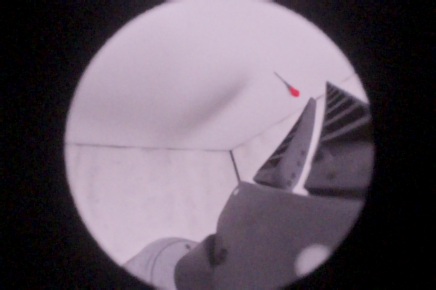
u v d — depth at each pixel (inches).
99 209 7.24
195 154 26.01
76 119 4.43
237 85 10.54
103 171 10.57
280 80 10.34
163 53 5.14
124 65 4.34
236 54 6.79
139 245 8.89
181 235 14.82
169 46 4.78
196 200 20.90
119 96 6.61
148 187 15.74
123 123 10.09
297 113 18.94
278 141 22.94
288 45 5.50
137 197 13.31
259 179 3.01
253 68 8.49
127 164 14.43
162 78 7.28
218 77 9.03
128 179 13.52
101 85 4.33
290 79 10.15
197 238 16.17
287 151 2.57
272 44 5.70
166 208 15.83
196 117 14.49
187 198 19.67
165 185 17.81
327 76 8.60
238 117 17.26
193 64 7.01
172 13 2.35
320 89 11.97
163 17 2.41
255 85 10.91
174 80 7.97
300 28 3.26
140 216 12.06
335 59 4.99
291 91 11.46
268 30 4.35
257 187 2.04
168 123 13.81
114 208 9.62
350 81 7.08
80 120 5.05
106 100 5.97
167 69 6.64
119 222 9.00
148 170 17.11
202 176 24.40
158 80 7.30
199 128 17.56
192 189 21.73
